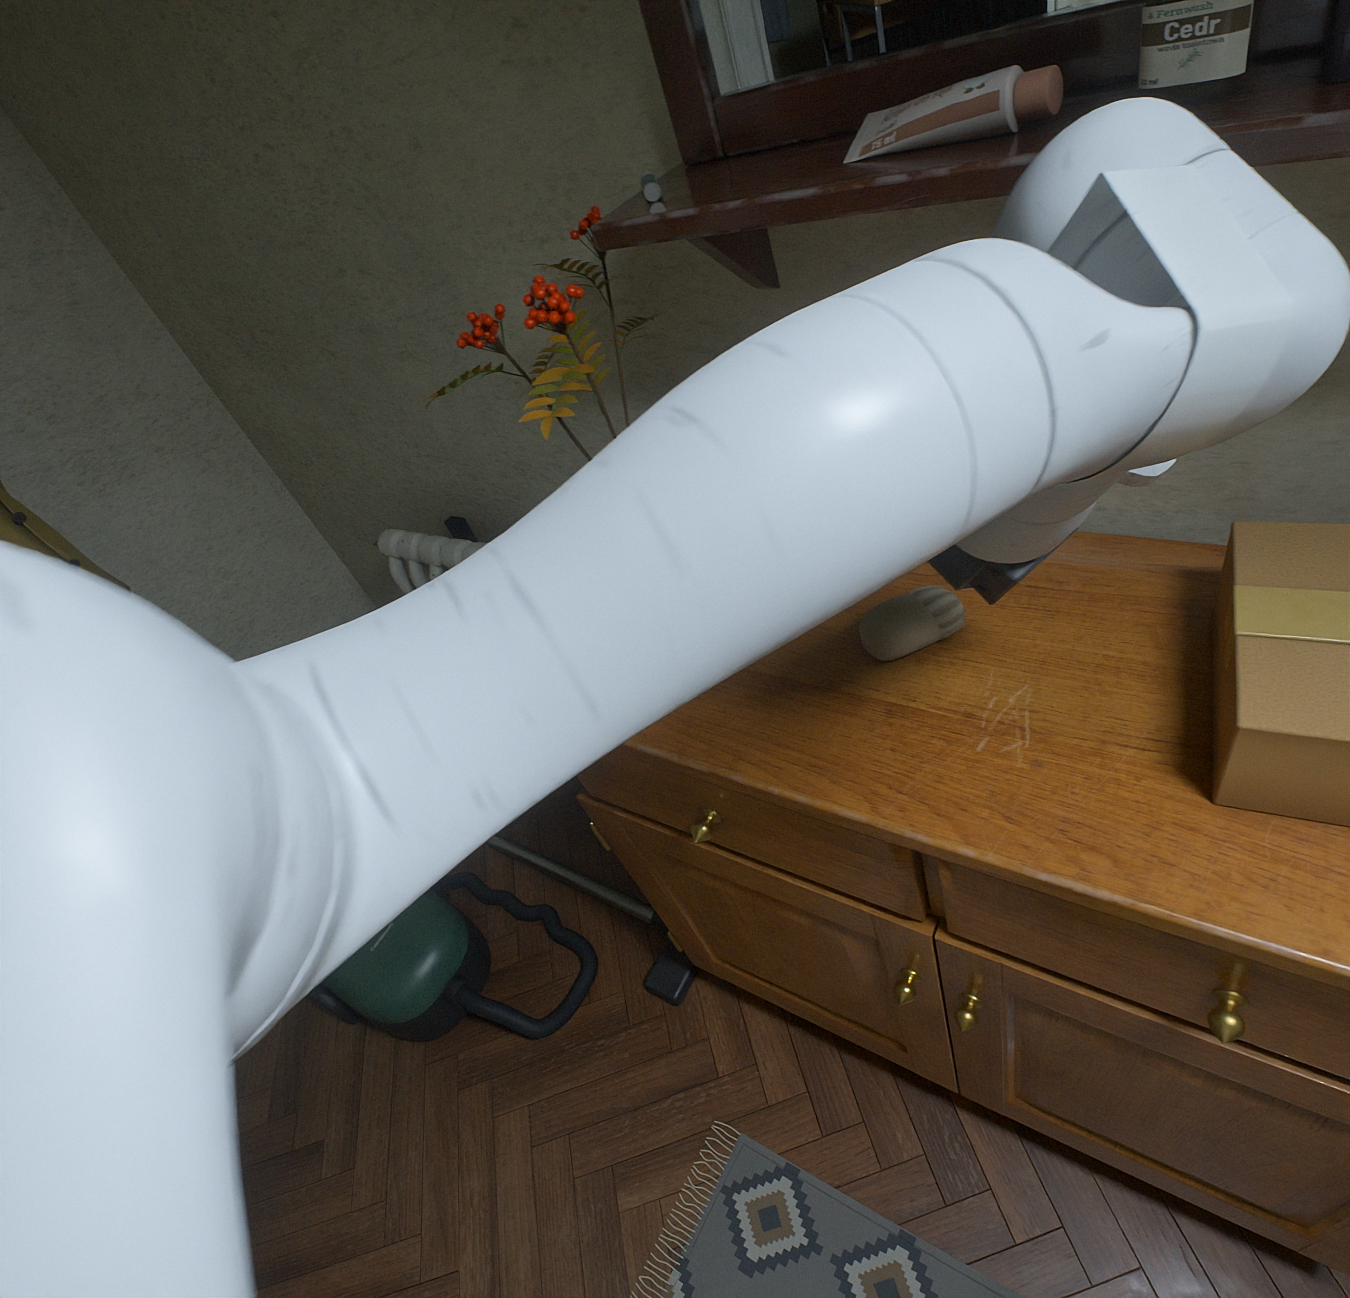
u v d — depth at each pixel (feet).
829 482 0.506
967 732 1.977
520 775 0.570
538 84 2.308
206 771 0.343
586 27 2.111
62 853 0.289
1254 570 1.701
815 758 2.064
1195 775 1.709
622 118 2.253
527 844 5.596
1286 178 1.582
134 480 4.738
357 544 5.606
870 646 2.182
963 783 1.876
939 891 2.154
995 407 0.538
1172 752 1.766
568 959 4.833
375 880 0.541
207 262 3.949
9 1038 0.264
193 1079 0.293
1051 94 1.418
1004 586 1.355
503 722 0.557
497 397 3.520
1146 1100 2.321
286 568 5.653
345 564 6.020
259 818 0.375
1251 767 1.521
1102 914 1.695
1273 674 1.504
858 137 1.722
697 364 2.785
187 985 0.302
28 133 3.940
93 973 0.282
